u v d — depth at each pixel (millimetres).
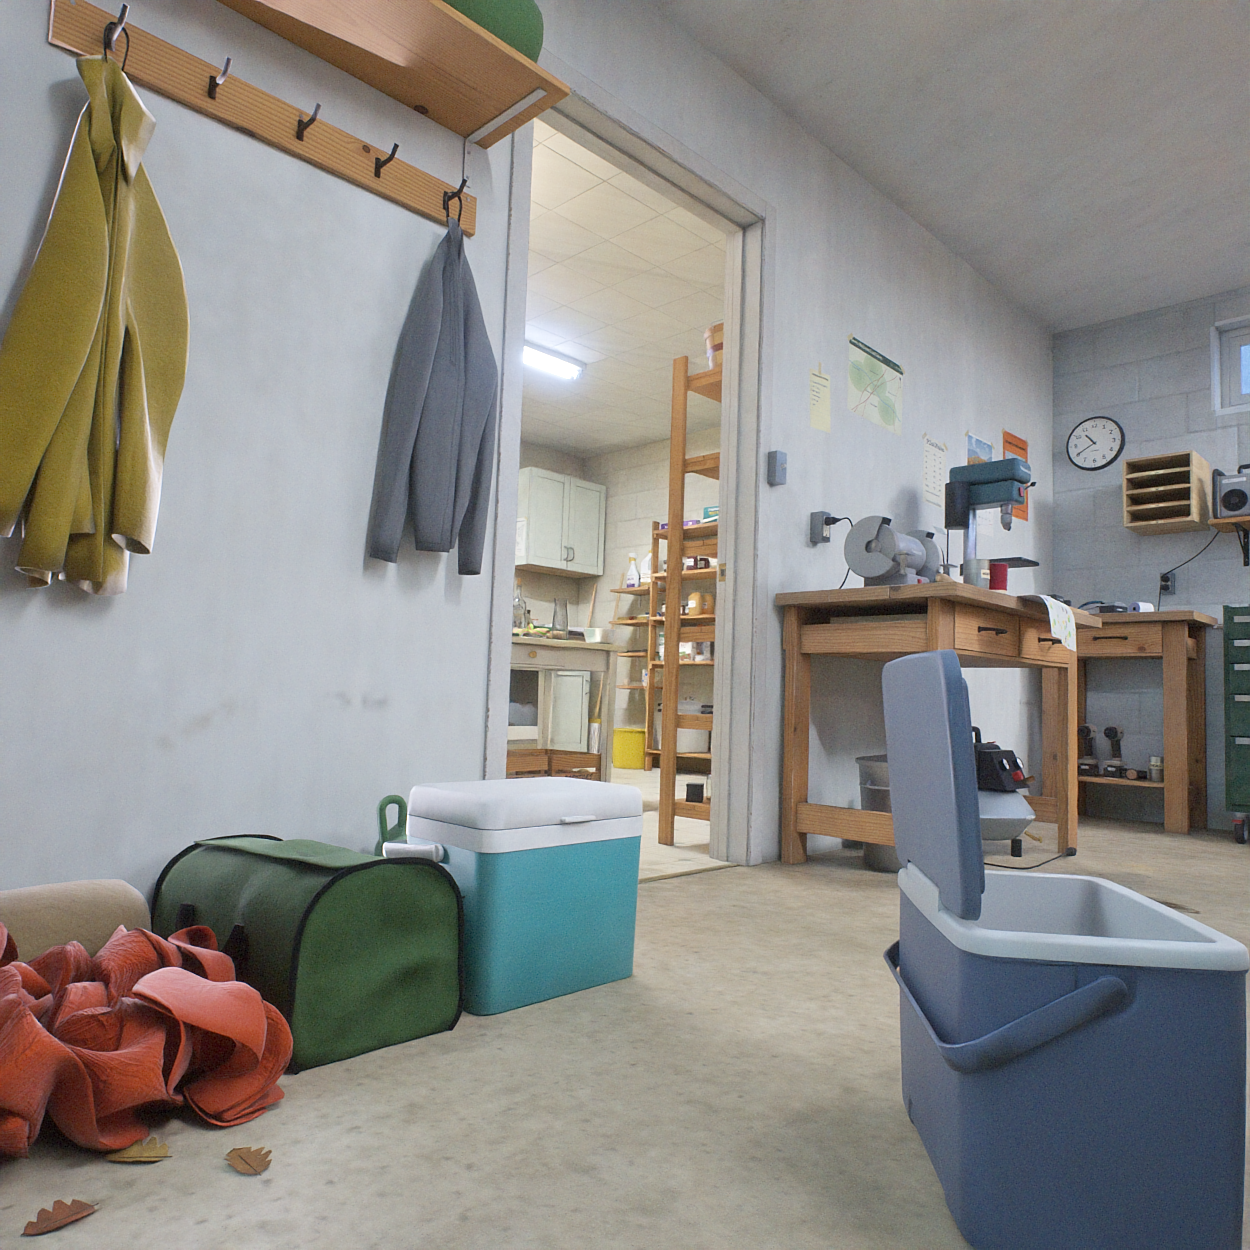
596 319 4592
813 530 3082
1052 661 3153
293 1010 1187
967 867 854
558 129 2500
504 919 1443
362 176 1898
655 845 3105
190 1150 986
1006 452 4298
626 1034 1368
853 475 3303
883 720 3409
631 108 2499
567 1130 1061
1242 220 3616
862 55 2768
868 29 2661
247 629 1719
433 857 1498
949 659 880
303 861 1309
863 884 2565
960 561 3915
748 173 2896
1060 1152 830
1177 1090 822
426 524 1902
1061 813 3249
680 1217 891
